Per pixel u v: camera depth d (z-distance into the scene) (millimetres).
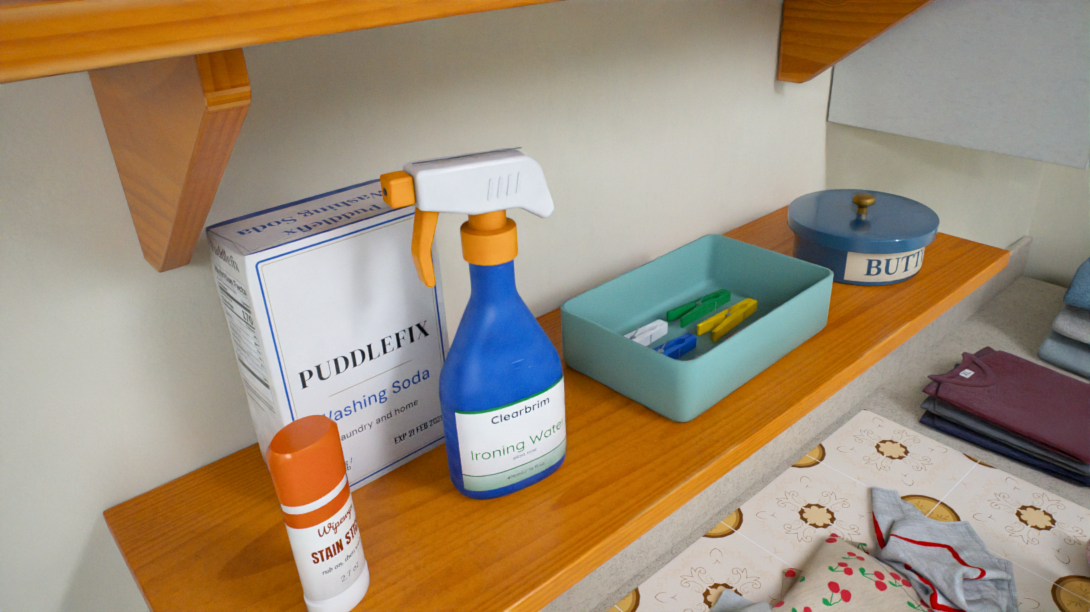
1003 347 1423
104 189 455
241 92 293
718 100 812
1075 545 989
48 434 477
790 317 629
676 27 734
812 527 1038
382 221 467
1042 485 1093
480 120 618
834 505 1073
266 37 244
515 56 621
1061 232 1627
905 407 1271
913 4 727
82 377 480
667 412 572
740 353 589
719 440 554
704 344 667
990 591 892
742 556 997
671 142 783
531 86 641
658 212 805
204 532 490
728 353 576
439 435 556
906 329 689
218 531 491
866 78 908
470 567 456
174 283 499
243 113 305
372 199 489
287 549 475
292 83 509
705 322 678
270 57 494
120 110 396
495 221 440
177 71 300
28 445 472
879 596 895
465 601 434
